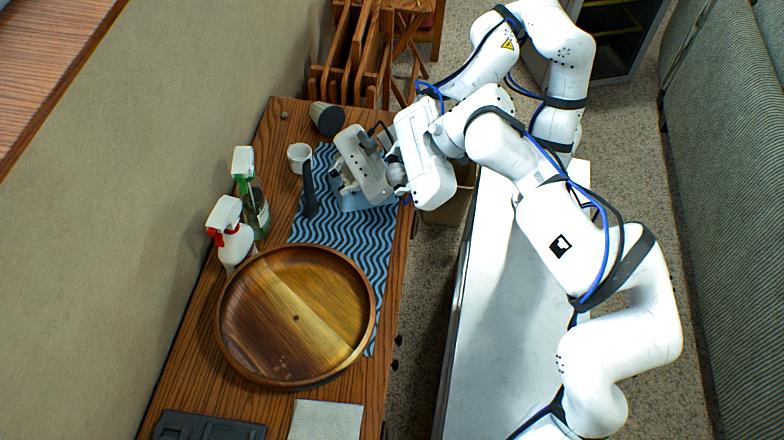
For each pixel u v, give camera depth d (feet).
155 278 3.521
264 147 4.832
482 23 3.980
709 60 7.230
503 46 3.813
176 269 3.815
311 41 6.740
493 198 5.375
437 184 3.268
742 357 5.611
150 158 3.244
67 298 2.644
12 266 2.252
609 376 2.395
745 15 6.880
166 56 3.263
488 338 4.554
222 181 4.445
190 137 3.742
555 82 4.166
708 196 6.745
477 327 4.605
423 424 6.149
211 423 3.423
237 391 3.631
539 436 2.785
